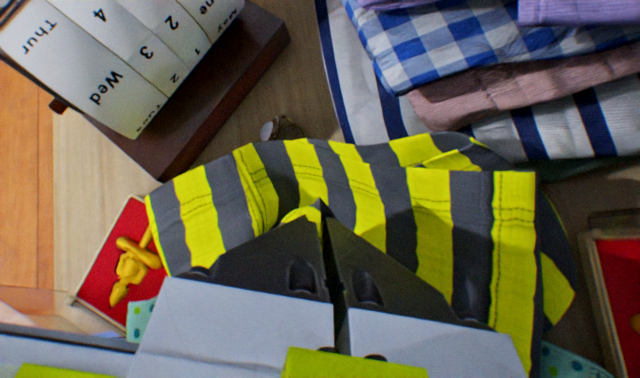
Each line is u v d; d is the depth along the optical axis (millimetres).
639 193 228
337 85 229
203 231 227
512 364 105
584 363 189
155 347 93
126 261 252
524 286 193
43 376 92
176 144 258
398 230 223
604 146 198
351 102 223
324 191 247
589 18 157
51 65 189
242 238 222
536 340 191
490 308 200
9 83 1469
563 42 180
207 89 264
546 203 206
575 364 190
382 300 120
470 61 180
